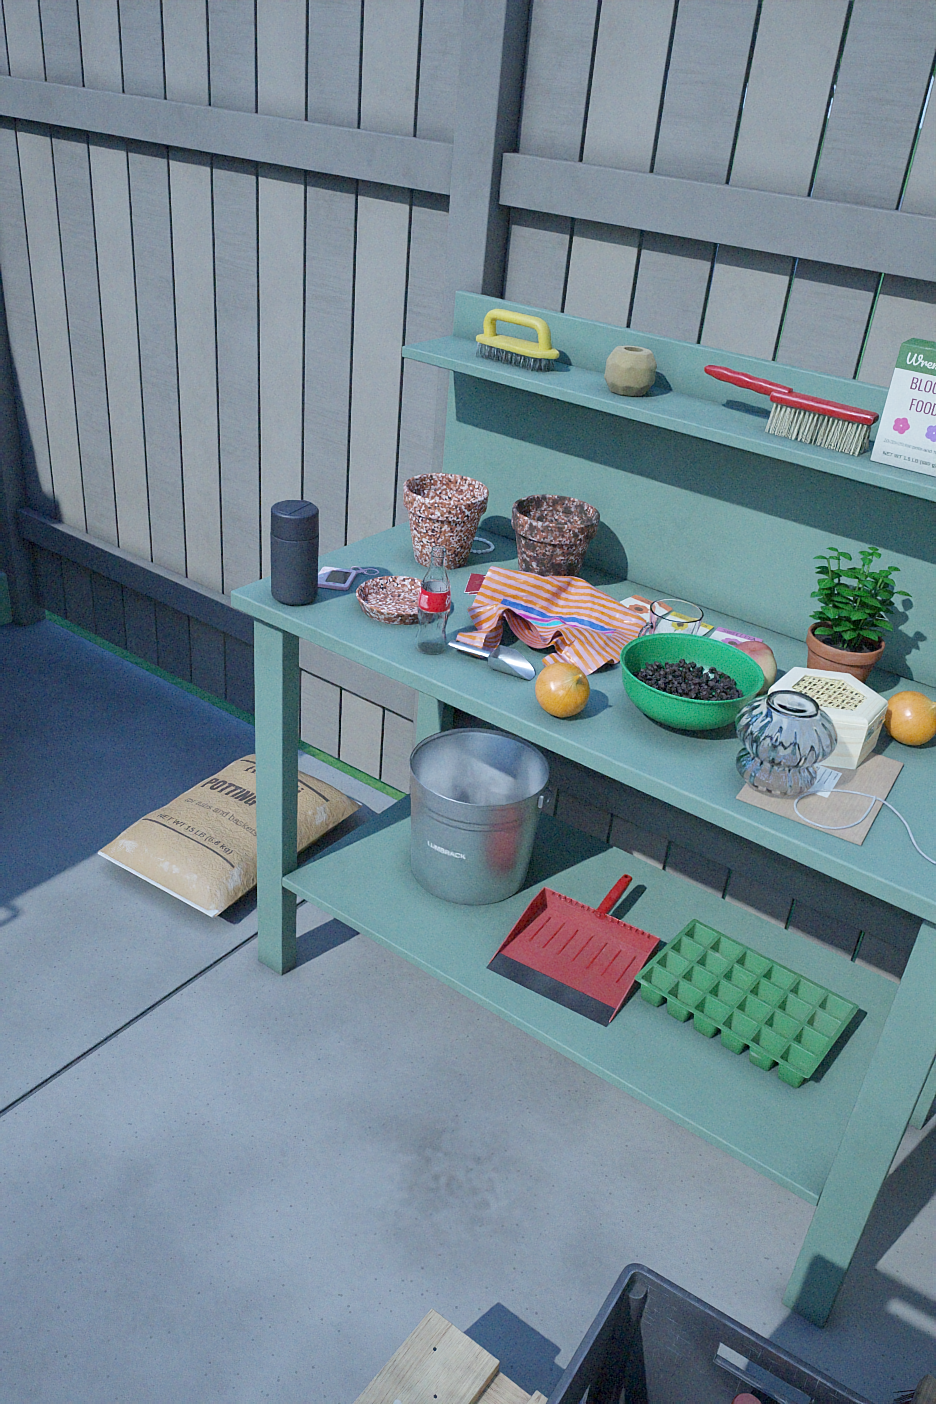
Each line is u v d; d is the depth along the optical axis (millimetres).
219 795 2703
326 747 3012
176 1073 2138
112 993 2298
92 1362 1672
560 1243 1898
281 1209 1911
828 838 1471
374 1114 2093
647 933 2117
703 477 1964
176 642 3243
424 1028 2284
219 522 2940
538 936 2150
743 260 1893
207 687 3233
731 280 1917
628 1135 2098
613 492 2082
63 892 2545
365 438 2535
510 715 1677
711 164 1867
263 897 2308
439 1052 2233
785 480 1878
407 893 2232
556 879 2307
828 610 1705
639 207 1926
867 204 1749
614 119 1936
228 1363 1687
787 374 1812
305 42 2253
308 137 2282
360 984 2374
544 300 2142
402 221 2267
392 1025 2284
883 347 1811
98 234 2815
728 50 1788
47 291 3015
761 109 1791
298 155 2313
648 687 1602
